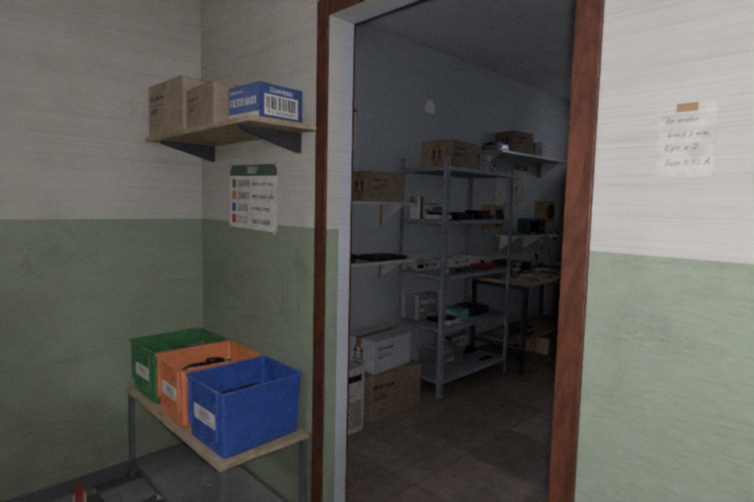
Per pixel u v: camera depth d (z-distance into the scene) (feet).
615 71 3.661
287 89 6.035
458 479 8.245
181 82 6.975
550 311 18.715
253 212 7.461
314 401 6.489
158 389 7.073
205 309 8.801
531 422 10.503
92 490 7.681
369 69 11.273
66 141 7.202
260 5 7.085
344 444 6.720
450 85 13.396
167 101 7.312
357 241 11.424
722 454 3.281
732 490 3.249
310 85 6.323
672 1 3.376
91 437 7.748
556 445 4.081
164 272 8.351
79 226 7.405
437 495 7.775
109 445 7.945
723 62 3.185
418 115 12.575
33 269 7.039
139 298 8.097
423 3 9.931
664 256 3.479
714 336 3.285
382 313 12.204
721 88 3.198
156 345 8.159
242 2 7.438
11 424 6.998
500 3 9.841
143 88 7.889
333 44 6.061
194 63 8.435
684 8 3.327
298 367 6.789
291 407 6.449
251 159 7.446
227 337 8.247
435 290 13.630
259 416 6.101
